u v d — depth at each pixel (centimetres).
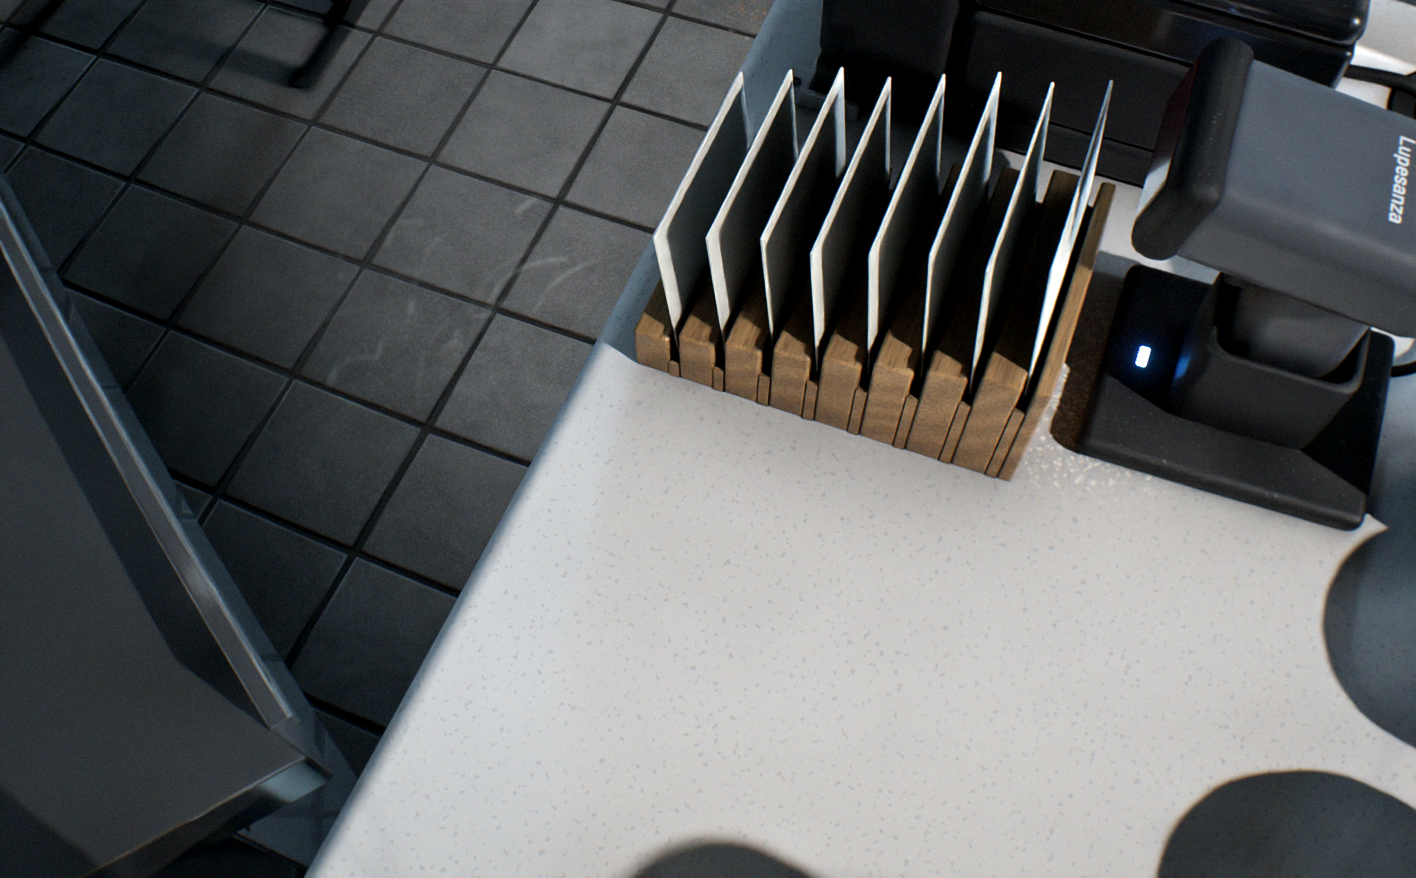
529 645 50.1
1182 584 49.7
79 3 190.4
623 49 179.6
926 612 49.9
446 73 178.8
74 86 181.5
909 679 48.4
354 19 185.4
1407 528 50.1
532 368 152.7
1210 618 48.8
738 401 55.8
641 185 166.7
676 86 175.4
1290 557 49.9
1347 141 41.9
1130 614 49.2
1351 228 40.1
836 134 53.6
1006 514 52.0
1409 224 40.2
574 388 56.9
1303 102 42.6
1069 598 49.8
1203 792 44.8
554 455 54.8
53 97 180.3
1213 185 40.6
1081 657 48.3
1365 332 48.3
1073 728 46.7
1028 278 49.5
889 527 52.1
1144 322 55.3
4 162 174.1
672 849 45.2
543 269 160.4
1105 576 50.2
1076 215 46.4
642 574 51.6
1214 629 48.5
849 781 46.3
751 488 53.4
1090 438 52.5
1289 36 50.3
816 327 50.0
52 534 55.3
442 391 151.6
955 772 46.2
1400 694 46.2
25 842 47.4
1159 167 43.3
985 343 49.1
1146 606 49.3
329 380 153.1
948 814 45.3
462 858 45.3
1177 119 43.6
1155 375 53.8
